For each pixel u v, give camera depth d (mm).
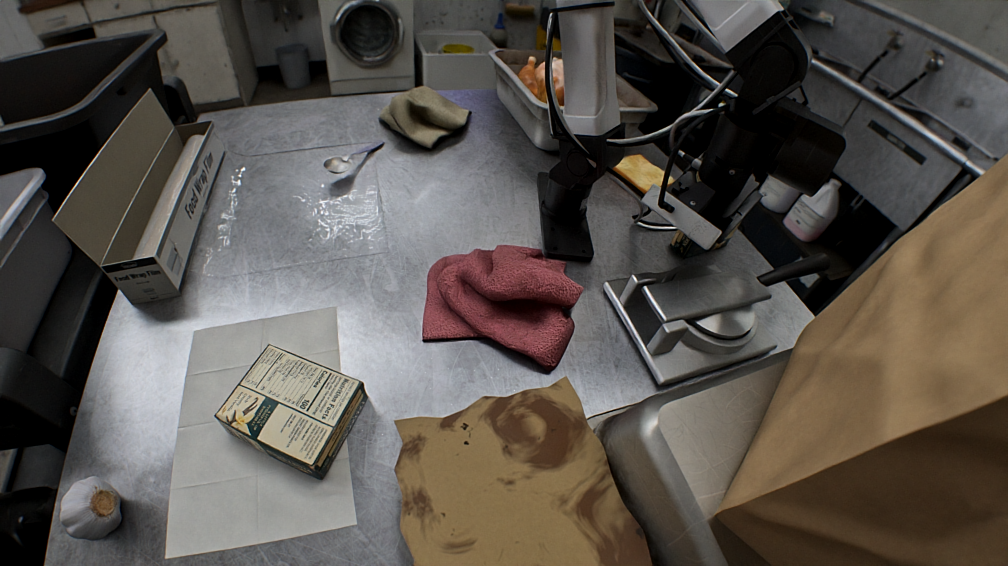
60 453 533
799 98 1392
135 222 425
